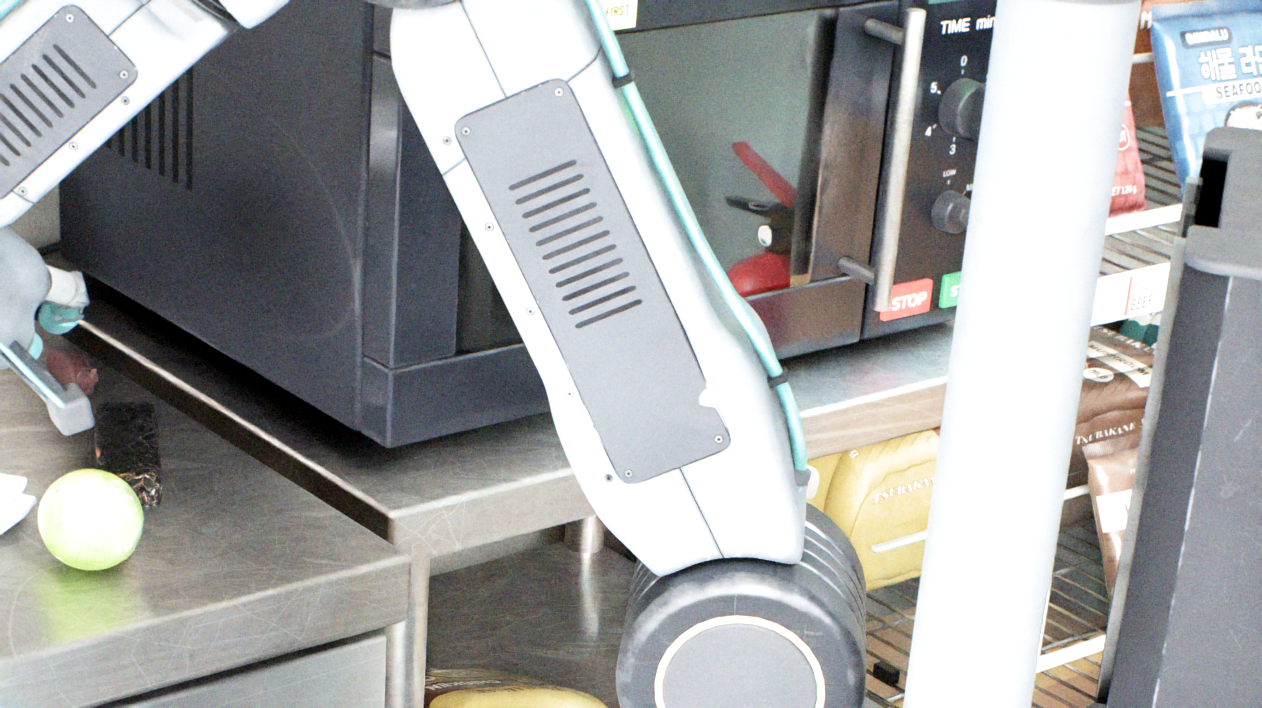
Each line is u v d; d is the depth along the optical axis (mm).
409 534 1600
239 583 1490
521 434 1703
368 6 1534
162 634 1449
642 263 1225
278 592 1488
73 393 1416
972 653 1115
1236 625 1169
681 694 1296
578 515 1679
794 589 1274
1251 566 1155
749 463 1260
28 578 1479
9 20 1206
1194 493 1147
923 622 1126
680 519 1277
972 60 1802
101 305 1856
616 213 1215
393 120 1541
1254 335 1111
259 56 1633
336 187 1603
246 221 1691
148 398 1715
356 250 1603
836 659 1284
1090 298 1055
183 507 1573
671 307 1233
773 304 1781
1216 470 1140
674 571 1292
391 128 1544
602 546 2369
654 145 1215
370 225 1585
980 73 1812
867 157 1779
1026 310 1045
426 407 1635
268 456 1677
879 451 2320
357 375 1638
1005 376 1059
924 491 2355
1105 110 1013
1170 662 1183
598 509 1280
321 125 1599
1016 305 1045
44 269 1435
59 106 1221
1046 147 1015
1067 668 2512
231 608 1471
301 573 1506
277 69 1621
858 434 1807
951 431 1085
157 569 1499
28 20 1203
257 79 1641
